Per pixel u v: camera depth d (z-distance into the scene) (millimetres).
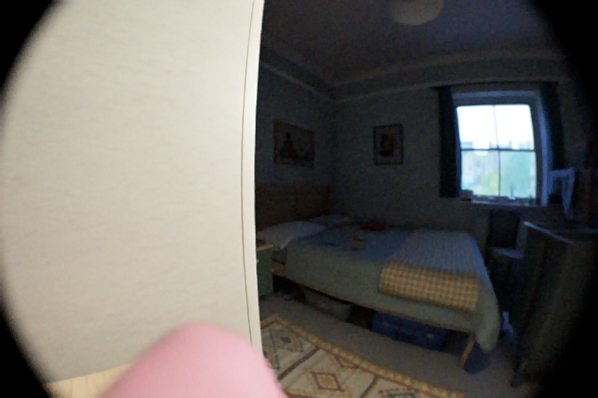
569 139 1013
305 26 1780
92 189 115
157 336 151
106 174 123
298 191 2515
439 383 714
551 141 1136
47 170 85
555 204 1214
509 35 1091
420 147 2349
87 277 109
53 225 90
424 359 928
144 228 149
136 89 132
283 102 2308
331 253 1448
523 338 580
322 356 1086
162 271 161
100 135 115
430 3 837
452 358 864
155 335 150
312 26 1777
